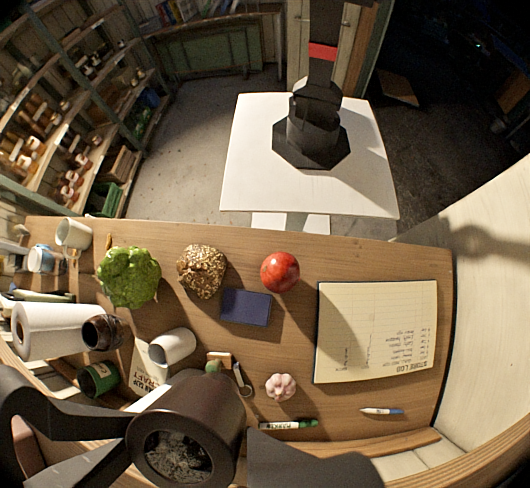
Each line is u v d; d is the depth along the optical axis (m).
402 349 0.335
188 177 1.532
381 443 0.269
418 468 0.165
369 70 1.142
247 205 0.443
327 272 0.403
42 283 0.466
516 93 0.970
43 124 0.677
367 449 0.260
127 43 0.957
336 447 0.285
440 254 0.383
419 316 0.346
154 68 1.326
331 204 0.427
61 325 0.269
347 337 0.356
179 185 1.523
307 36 1.033
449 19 2.789
